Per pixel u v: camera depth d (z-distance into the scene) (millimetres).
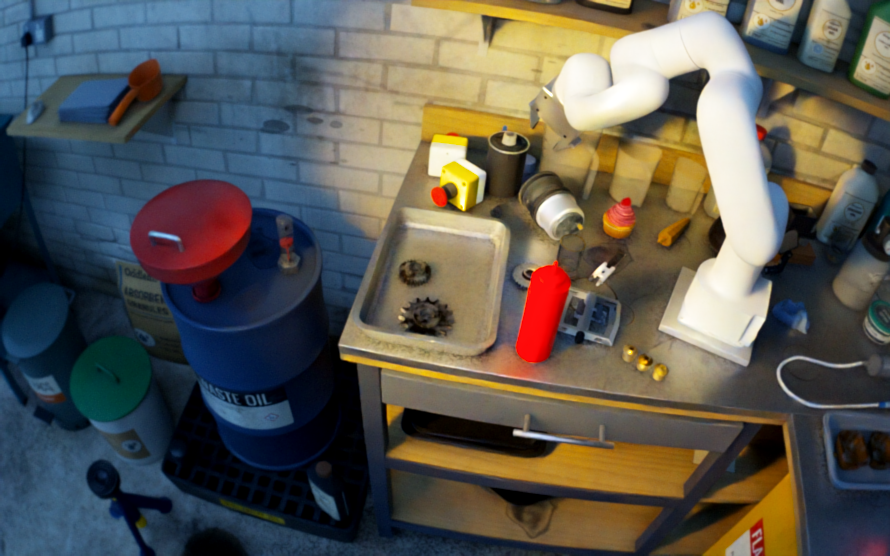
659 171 1374
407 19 1214
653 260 1195
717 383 992
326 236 1656
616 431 1042
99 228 1734
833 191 1289
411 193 1238
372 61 1291
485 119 1330
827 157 1321
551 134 1340
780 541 916
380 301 1014
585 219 1256
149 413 1447
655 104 867
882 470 877
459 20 1209
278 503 1556
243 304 1173
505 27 1211
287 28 1236
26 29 1132
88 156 1523
